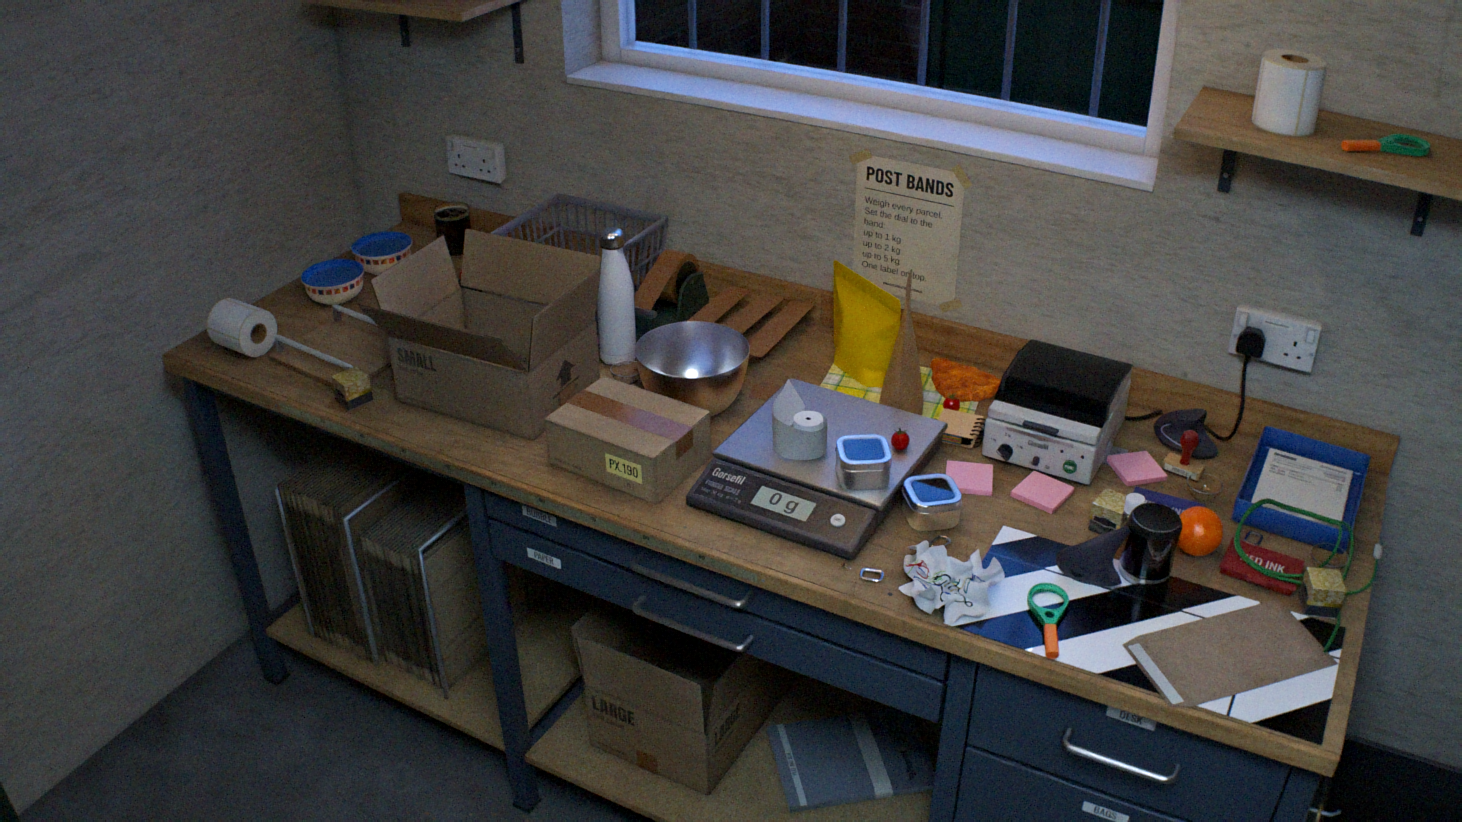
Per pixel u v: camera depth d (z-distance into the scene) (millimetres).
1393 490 2088
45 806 2526
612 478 2022
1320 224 1947
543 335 2079
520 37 2549
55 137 2226
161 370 2611
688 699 2286
